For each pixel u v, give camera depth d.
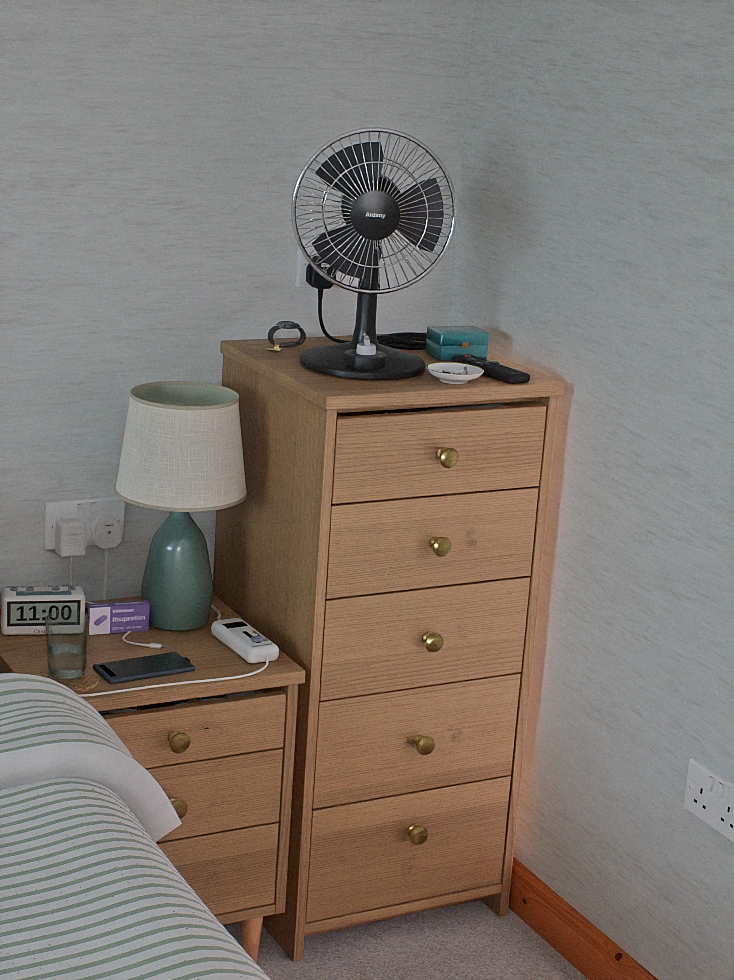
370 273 2.951
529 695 3.225
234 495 2.957
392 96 3.192
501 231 3.192
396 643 2.997
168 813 2.402
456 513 2.980
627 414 2.898
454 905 3.305
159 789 2.384
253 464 3.075
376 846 3.098
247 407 3.079
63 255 2.993
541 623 3.172
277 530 3.007
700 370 2.724
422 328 3.356
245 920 3.034
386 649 2.991
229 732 2.875
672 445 2.799
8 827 2.174
